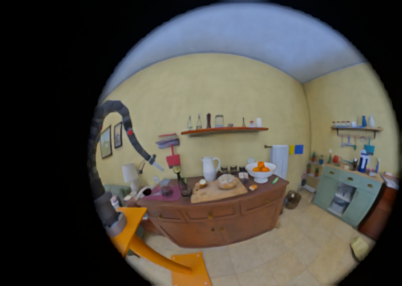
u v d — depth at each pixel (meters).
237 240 0.585
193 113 0.658
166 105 0.507
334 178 0.700
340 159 0.783
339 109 0.607
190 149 0.721
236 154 0.903
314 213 0.834
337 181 0.645
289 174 1.293
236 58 0.607
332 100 0.665
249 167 0.739
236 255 0.465
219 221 0.450
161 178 0.623
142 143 0.454
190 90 0.573
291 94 1.032
